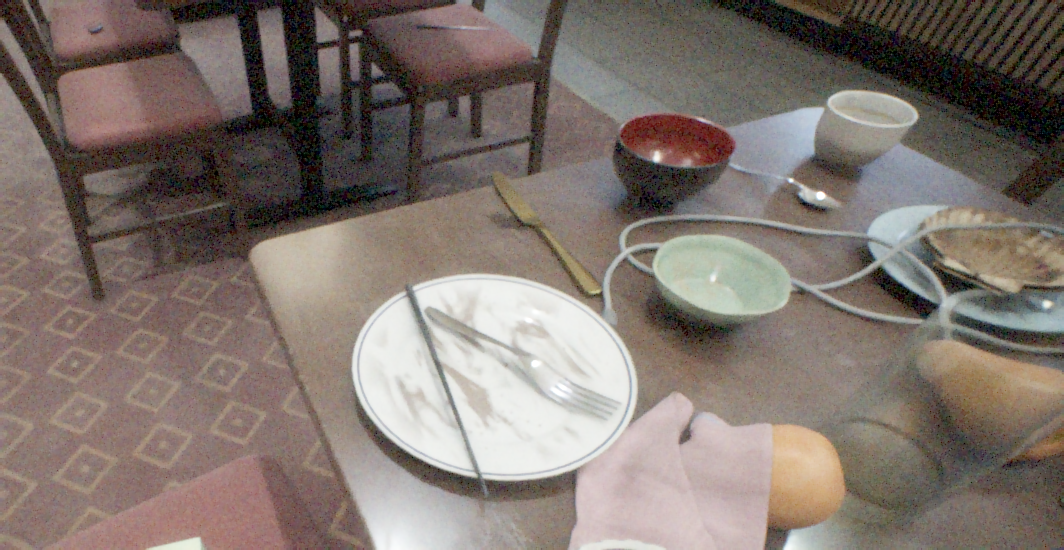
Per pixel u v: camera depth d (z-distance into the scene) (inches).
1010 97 83.49
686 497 14.76
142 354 60.61
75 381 58.51
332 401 18.78
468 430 17.51
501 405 18.09
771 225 23.73
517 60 63.30
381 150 85.37
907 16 89.81
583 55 104.18
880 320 20.15
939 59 87.23
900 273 20.95
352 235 24.37
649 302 21.25
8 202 79.68
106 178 82.83
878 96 25.83
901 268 21.16
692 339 20.02
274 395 56.56
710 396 18.44
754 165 26.80
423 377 18.91
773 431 14.69
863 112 26.43
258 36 80.87
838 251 22.74
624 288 21.77
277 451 52.42
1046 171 34.38
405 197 77.45
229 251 71.22
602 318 20.20
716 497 14.77
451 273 22.62
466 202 25.63
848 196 25.03
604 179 26.45
